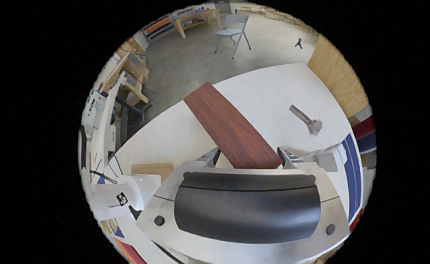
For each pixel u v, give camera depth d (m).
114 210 0.101
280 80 0.287
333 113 0.244
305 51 1.265
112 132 0.460
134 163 0.293
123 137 0.851
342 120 0.234
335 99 0.251
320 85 0.269
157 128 0.303
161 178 0.259
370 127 0.175
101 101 0.418
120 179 0.196
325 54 0.160
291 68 0.295
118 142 1.063
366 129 0.230
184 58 1.469
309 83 0.275
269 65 1.209
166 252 0.056
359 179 0.177
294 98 0.269
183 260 0.210
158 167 0.266
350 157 0.207
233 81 0.302
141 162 0.289
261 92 0.284
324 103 0.255
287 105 0.268
